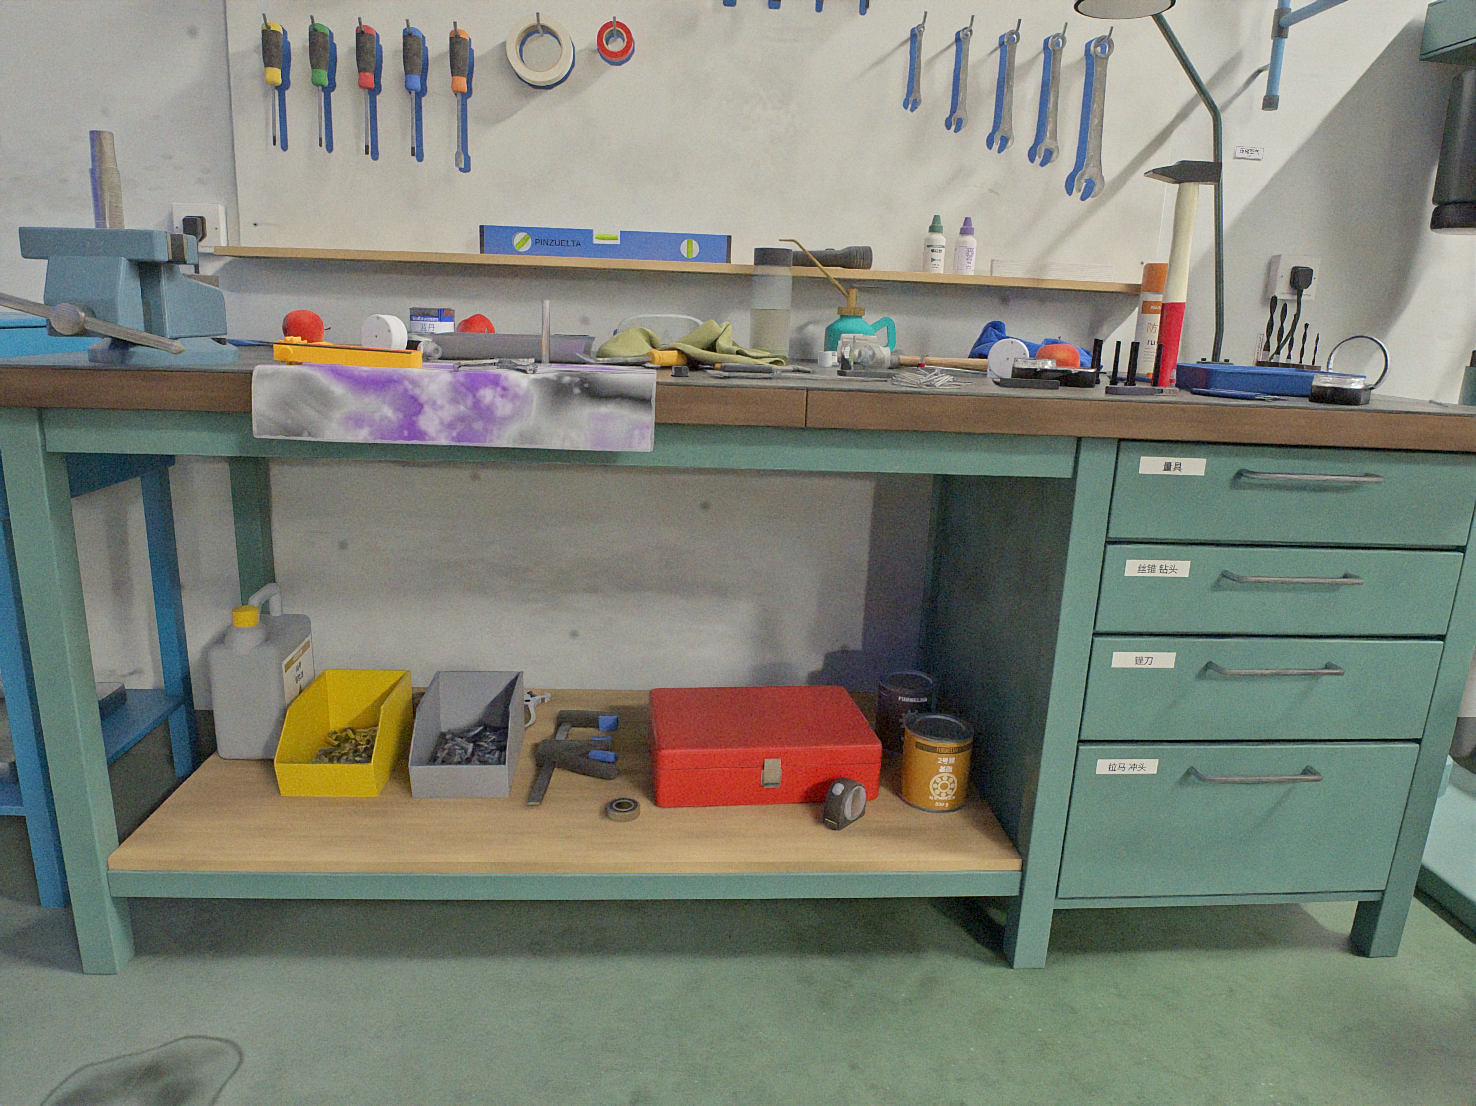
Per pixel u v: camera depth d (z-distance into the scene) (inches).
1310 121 72.06
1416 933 60.42
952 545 72.26
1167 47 69.32
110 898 51.47
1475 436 48.05
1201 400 47.14
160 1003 50.31
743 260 71.05
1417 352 77.18
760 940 58.06
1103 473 48.99
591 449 44.50
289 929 57.01
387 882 52.34
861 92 68.71
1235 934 60.00
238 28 64.81
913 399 45.59
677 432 47.36
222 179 67.84
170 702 71.50
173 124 66.71
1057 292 74.00
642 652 78.90
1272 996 54.32
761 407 45.19
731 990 53.60
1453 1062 49.32
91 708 49.62
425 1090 45.65
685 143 68.75
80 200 67.47
